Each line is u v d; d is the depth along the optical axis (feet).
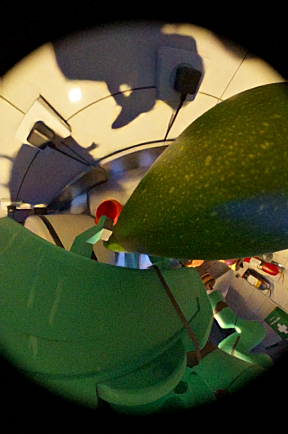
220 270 0.907
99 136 0.383
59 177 0.556
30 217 0.250
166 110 0.256
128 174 0.950
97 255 0.616
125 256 0.847
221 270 0.905
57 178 0.548
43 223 0.297
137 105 0.213
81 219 0.727
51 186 0.582
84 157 0.523
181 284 0.167
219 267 0.907
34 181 0.337
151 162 0.874
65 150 0.335
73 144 0.332
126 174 0.951
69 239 0.423
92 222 0.844
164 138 0.539
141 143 0.605
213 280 0.688
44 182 0.453
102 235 0.215
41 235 0.241
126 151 0.614
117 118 0.283
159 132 0.482
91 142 0.405
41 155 0.217
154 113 0.284
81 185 0.827
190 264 0.861
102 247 0.739
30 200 0.466
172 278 0.169
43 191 0.544
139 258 0.998
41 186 0.460
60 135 0.185
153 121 0.358
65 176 0.605
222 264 0.899
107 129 0.349
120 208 0.843
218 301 0.633
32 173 0.260
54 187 0.634
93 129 0.301
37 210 0.343
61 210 1.078
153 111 0.267
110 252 0.853
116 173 0.916
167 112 0.273
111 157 0.627
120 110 0.228
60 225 0.424
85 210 1.024
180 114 0.277
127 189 0.961
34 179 0.321
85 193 1.011
